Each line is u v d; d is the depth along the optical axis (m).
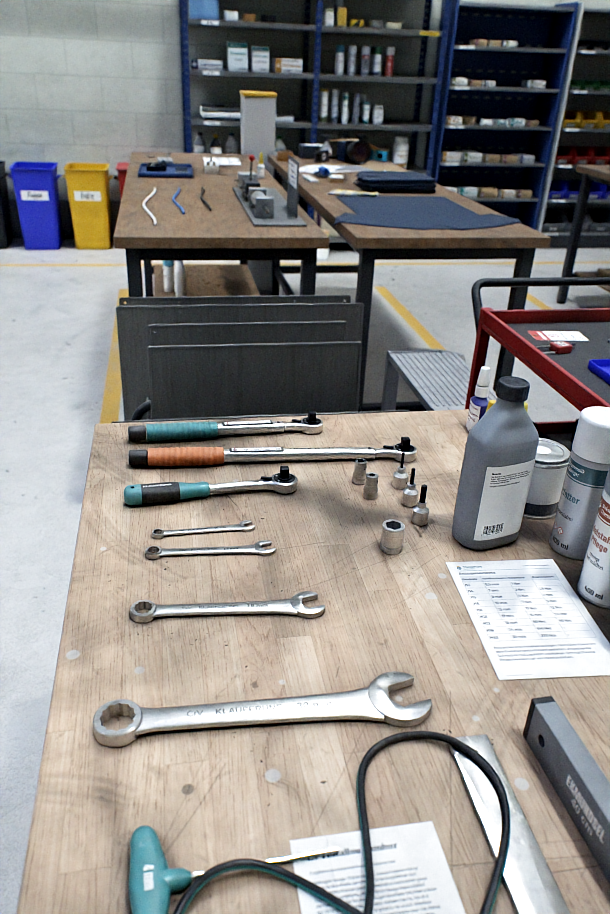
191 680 0.782
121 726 0.726
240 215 2.933
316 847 0.623
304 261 2.700
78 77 5.829
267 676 0.791
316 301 2.400
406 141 6.078
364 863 0.605
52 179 5.761
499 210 6.903
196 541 1.004
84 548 0.981
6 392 3.530
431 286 5.490
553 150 6.372
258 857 0.614
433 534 1.041
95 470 1.162
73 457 2.998
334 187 3.655
